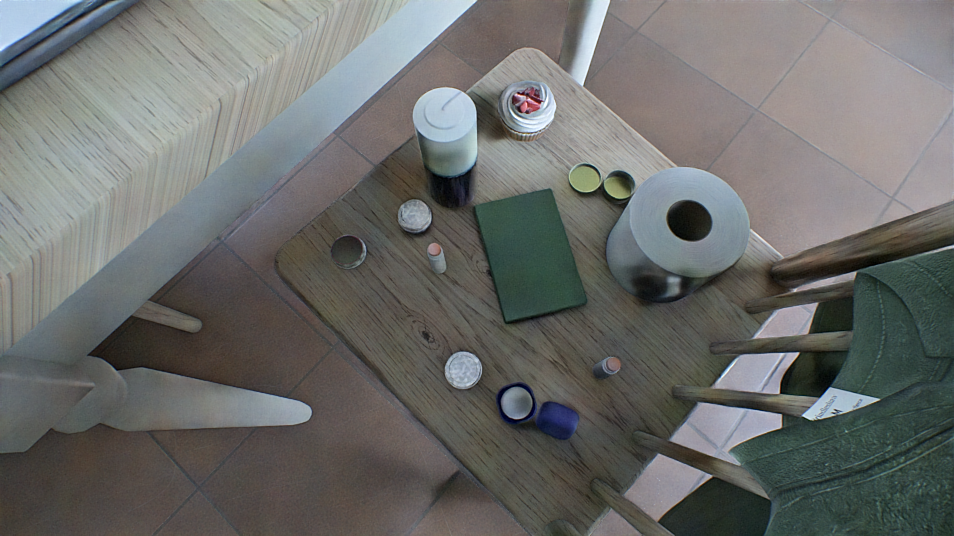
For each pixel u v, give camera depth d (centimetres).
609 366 47.2
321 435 94.1
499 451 50.5
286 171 43.5
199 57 29.4
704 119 114.6
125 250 35.3
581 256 56.8
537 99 57.3
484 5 124.6
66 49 29.6
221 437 94.1
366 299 55.3
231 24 30.1
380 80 45.6
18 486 91.6
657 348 53.6
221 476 92.0
